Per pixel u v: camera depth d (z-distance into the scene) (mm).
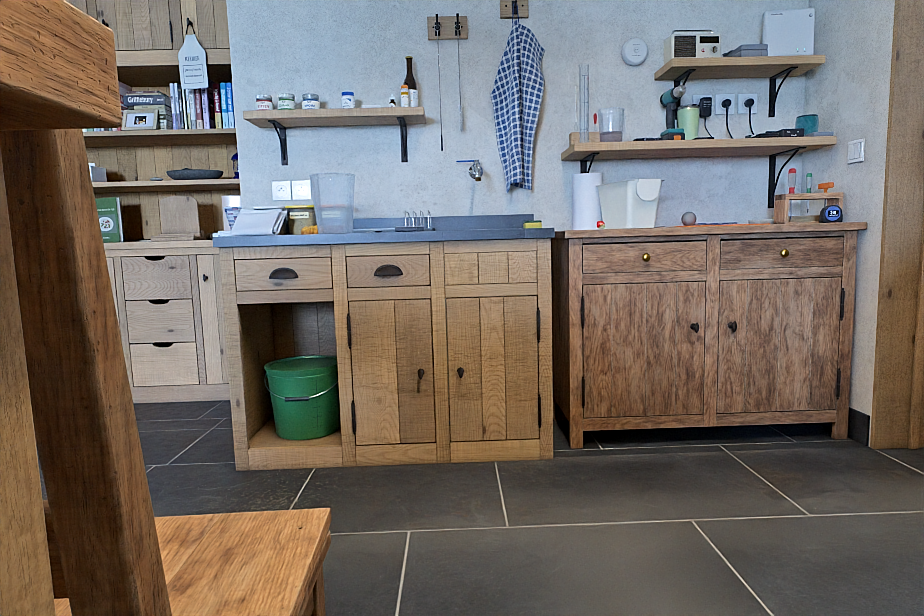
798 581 1413
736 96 2601
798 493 1882
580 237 2210
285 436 2291
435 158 2600
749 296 2277
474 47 2548
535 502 1870
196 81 3004
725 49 2576
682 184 2640
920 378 2197
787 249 2259
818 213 2536
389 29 2531
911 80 2080
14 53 189
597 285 2257
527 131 2502
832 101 2422
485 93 2572
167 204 3199
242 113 2557
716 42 2430
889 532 1628
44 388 301
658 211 2652
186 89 3109
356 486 2031
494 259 2134
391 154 2593
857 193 2290
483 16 2534
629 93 2588
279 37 2524
